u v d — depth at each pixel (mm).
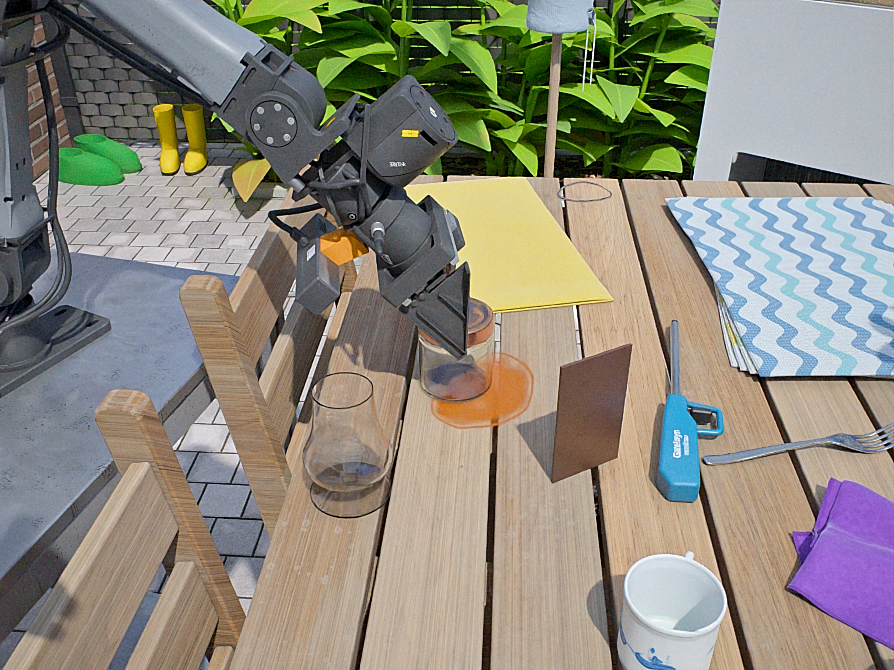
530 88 3017
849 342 904
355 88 3087
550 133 2227
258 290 874
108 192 3184
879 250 1083
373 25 3241
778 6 1713
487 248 1112
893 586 634
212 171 3352
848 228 1141
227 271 2654
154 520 626
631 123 3101
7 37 672
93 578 548
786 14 1710
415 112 668
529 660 591
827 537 659
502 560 668
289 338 955
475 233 1149
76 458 743
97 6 649
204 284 755
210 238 2850
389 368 891
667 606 607
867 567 643
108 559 566
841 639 603
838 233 1130
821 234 1128
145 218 2988
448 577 654
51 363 861
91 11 657
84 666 531
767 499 722
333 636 609
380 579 653
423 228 746
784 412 823
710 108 1887
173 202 3102
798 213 1178
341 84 3071
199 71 665
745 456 762
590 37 2750
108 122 3523
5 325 808
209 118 3480
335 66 2940
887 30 1614
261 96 661
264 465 857
